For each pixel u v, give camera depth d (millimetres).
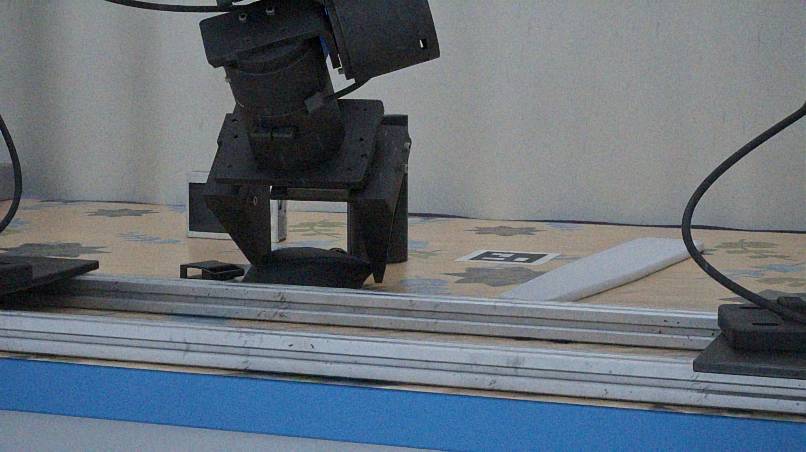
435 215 1715
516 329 999
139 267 1276
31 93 1761
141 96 1700
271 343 898
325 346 888
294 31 1040
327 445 892
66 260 1126
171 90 1681
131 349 927
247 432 897
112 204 1696
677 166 1541
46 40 1734
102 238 1440
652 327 975
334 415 878
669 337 969
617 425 827
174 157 1687
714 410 821
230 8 1086
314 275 1137
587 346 978
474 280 1219
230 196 1132
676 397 828
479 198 1586
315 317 1042
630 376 836
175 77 1679
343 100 1142
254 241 1168
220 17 1060
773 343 832
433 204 1627
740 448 808
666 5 1524
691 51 1528
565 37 1559
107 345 933
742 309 888
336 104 1101
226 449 912
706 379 822
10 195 1734
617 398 838
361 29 1040
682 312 972
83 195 1732
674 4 1524
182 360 917
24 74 1763
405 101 1624
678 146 1539
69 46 1719
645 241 1372
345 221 1564
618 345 981
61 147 1735
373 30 1040
